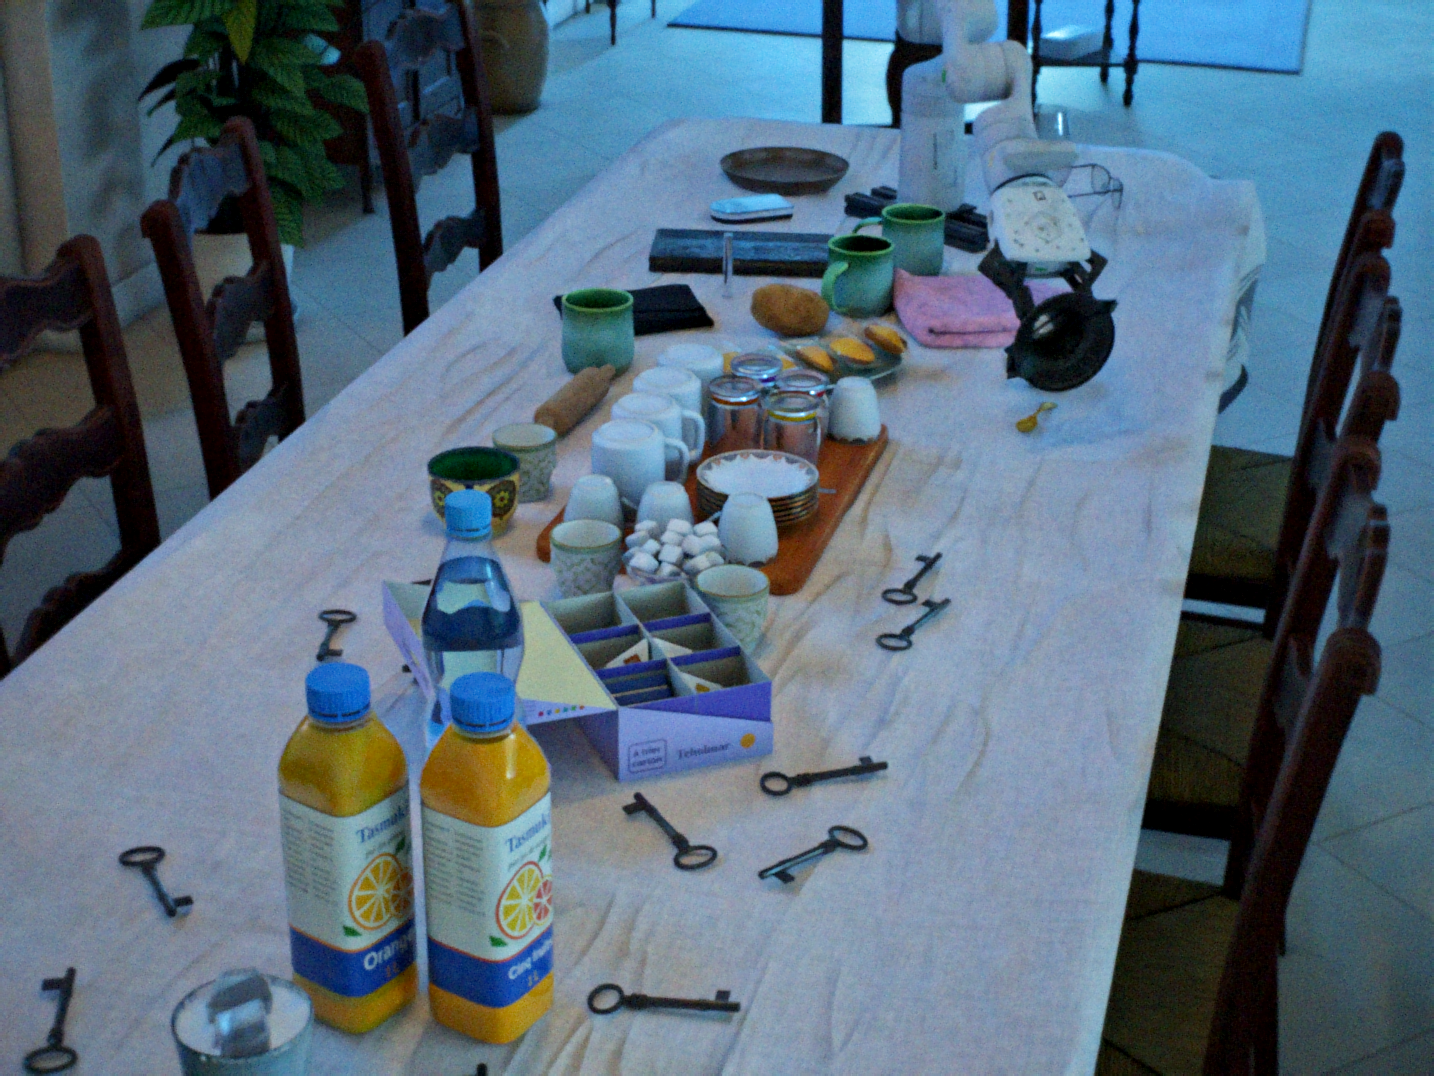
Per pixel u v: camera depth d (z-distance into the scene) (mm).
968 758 1929
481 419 2625
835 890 1746
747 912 1718
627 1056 1556
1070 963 1623
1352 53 7970
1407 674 3706
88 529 4160
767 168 3612
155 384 4842
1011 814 1835
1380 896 3109
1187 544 2276
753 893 1741
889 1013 1600
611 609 2067
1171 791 2497
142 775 1887
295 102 4837
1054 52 7210
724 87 7360
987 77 2621
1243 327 3601
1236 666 2732
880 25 8235
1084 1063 1514
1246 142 6816
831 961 1661
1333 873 3161
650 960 1660
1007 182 2617
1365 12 8635
